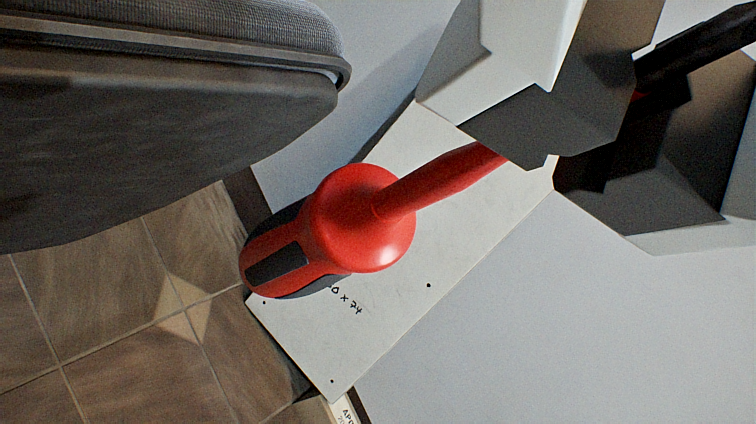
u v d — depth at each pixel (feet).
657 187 0.208
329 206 0.454
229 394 4.552
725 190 0.209
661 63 0.202
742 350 3.569
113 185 1.540
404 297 4.354
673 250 0.241
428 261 4.236
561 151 0.215
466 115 0.220
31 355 3.652
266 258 0.597
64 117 1.001
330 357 4.688
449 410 4.634
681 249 0.237
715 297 3.584
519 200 3.916
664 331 3.763
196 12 1.056
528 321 4.183
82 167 1.307
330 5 4.420
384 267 0.467
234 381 4.626
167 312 4.428
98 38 0.898
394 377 4.817
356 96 4.470
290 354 4.835
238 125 1.351
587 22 0.198
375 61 4.339
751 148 0.209
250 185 5.126
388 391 4.873
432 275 4.241
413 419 4.811
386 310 4.429
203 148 1.452
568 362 4.104
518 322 4.219
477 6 0.221
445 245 4.167
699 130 0.209
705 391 3.716
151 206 1.950
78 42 0.909
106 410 3.858
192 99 1.102
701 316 3.642
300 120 1.466
